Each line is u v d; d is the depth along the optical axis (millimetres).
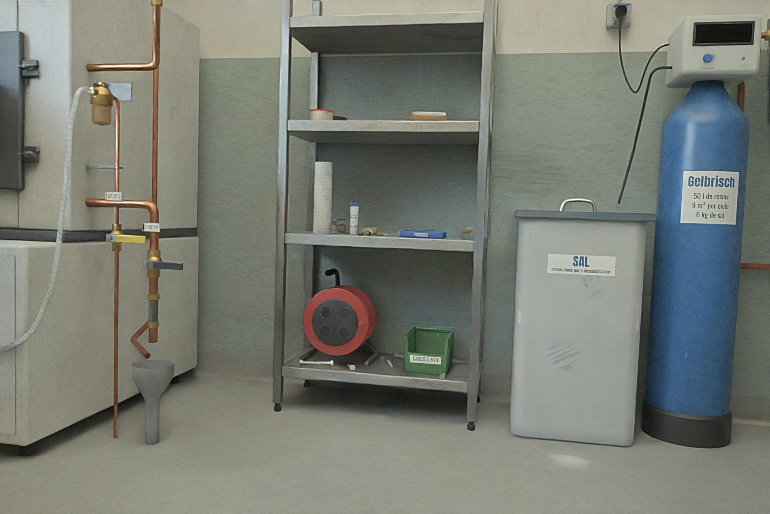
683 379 2021
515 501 1586
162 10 2242
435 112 2199
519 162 2382
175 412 2188
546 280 2008
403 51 2407
